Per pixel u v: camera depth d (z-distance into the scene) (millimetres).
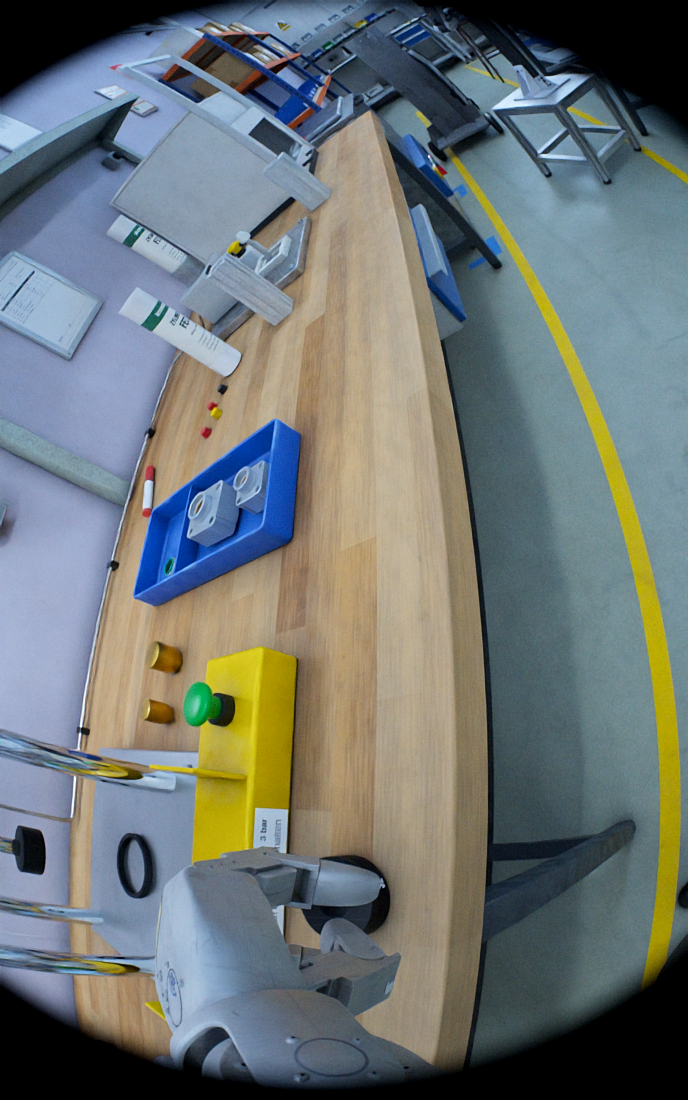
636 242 1305
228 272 713
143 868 444
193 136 963
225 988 95
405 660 365
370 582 423
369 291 627
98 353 1088
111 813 537
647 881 693
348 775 356
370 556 434
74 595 882
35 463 884
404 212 737
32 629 794
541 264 1633
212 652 554
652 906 648
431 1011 208
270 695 409
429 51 3821
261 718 394
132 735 626
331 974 128
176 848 418
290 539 525
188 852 403
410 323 528
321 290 741
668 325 1146
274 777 381
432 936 245
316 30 3444
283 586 506
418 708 339
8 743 350
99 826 550
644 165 1340
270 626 496
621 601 1044
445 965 226
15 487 847
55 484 918
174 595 662
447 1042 193
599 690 1001
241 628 531
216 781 392
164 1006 112
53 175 1079
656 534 1029
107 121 1193
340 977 127
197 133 956
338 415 556
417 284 587
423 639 361
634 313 1253
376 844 311
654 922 619
